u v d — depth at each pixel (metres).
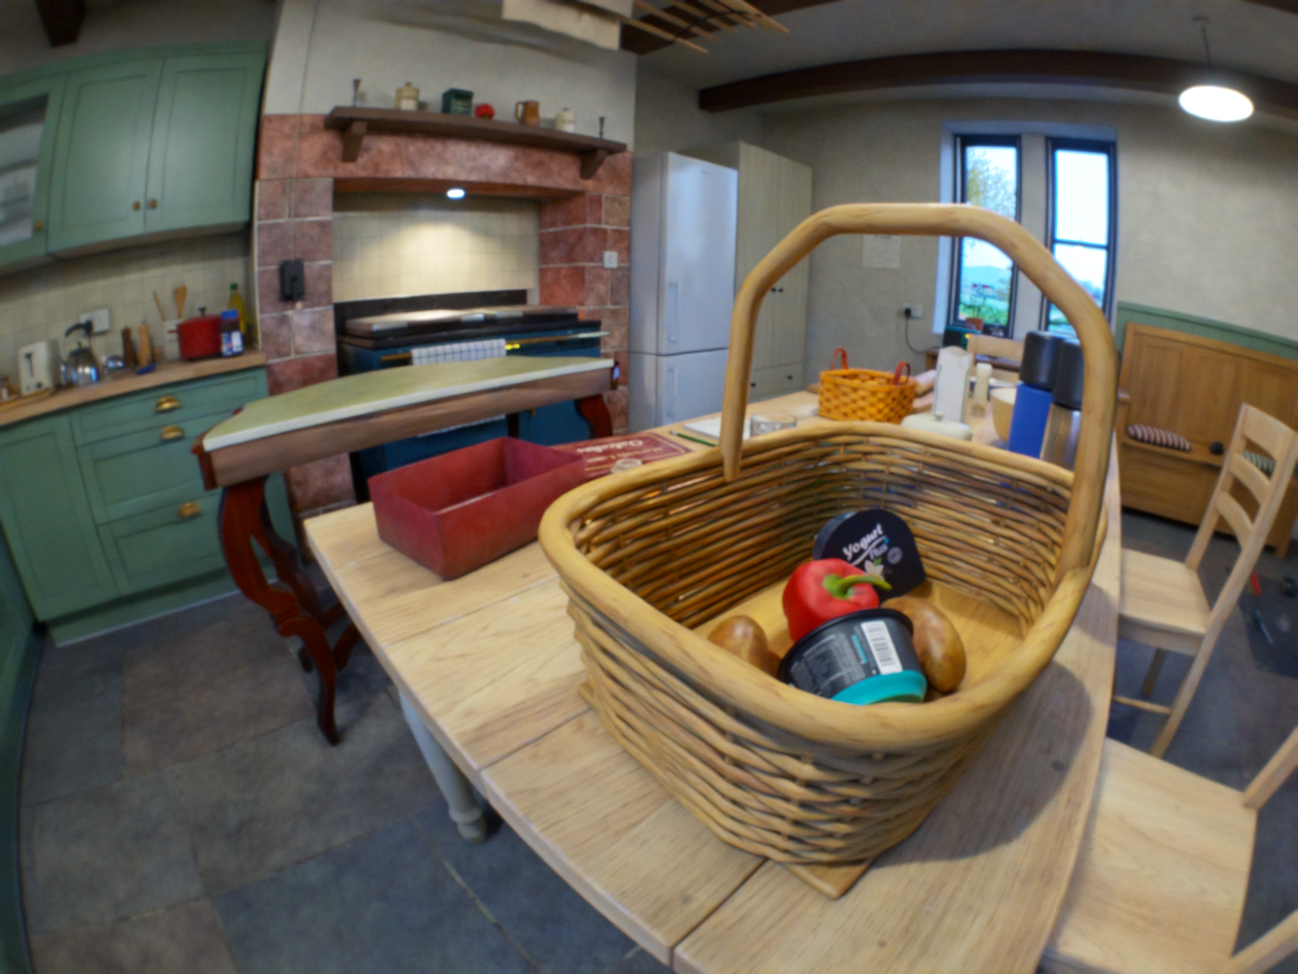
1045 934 0.176
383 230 2.241
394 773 1.033
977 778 0.309
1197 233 2.230
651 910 0.228
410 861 0.807
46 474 0.922
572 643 0.474
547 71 2.209
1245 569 0.760
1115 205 2.776
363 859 0.778
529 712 0.383
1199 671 0.843
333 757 1.031
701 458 0.475
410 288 2.429
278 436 0.884
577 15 1.331
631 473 0.426
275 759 0.964
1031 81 2.186
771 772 0.219
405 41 1.666
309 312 1.745
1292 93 1.088
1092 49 1.811
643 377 3.073
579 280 2.754
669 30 2.237
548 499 0.671
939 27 2.097
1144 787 0.514
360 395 1.110
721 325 3.241
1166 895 0.328
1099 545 0.305
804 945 0.203
